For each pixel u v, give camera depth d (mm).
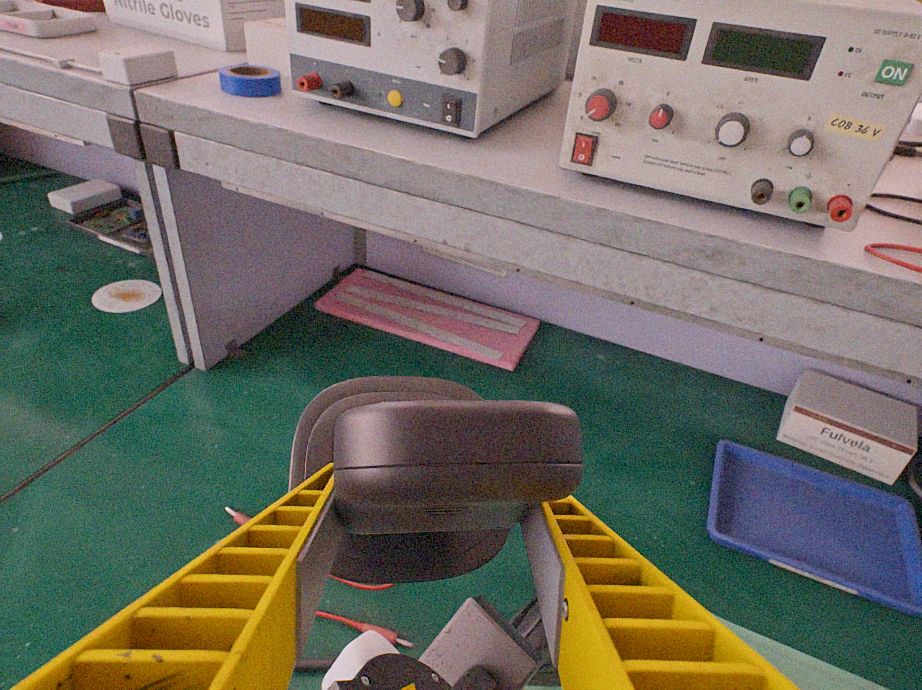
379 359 852
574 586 105
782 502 701
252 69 651
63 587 548
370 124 588
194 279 730
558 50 690
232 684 77
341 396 255
